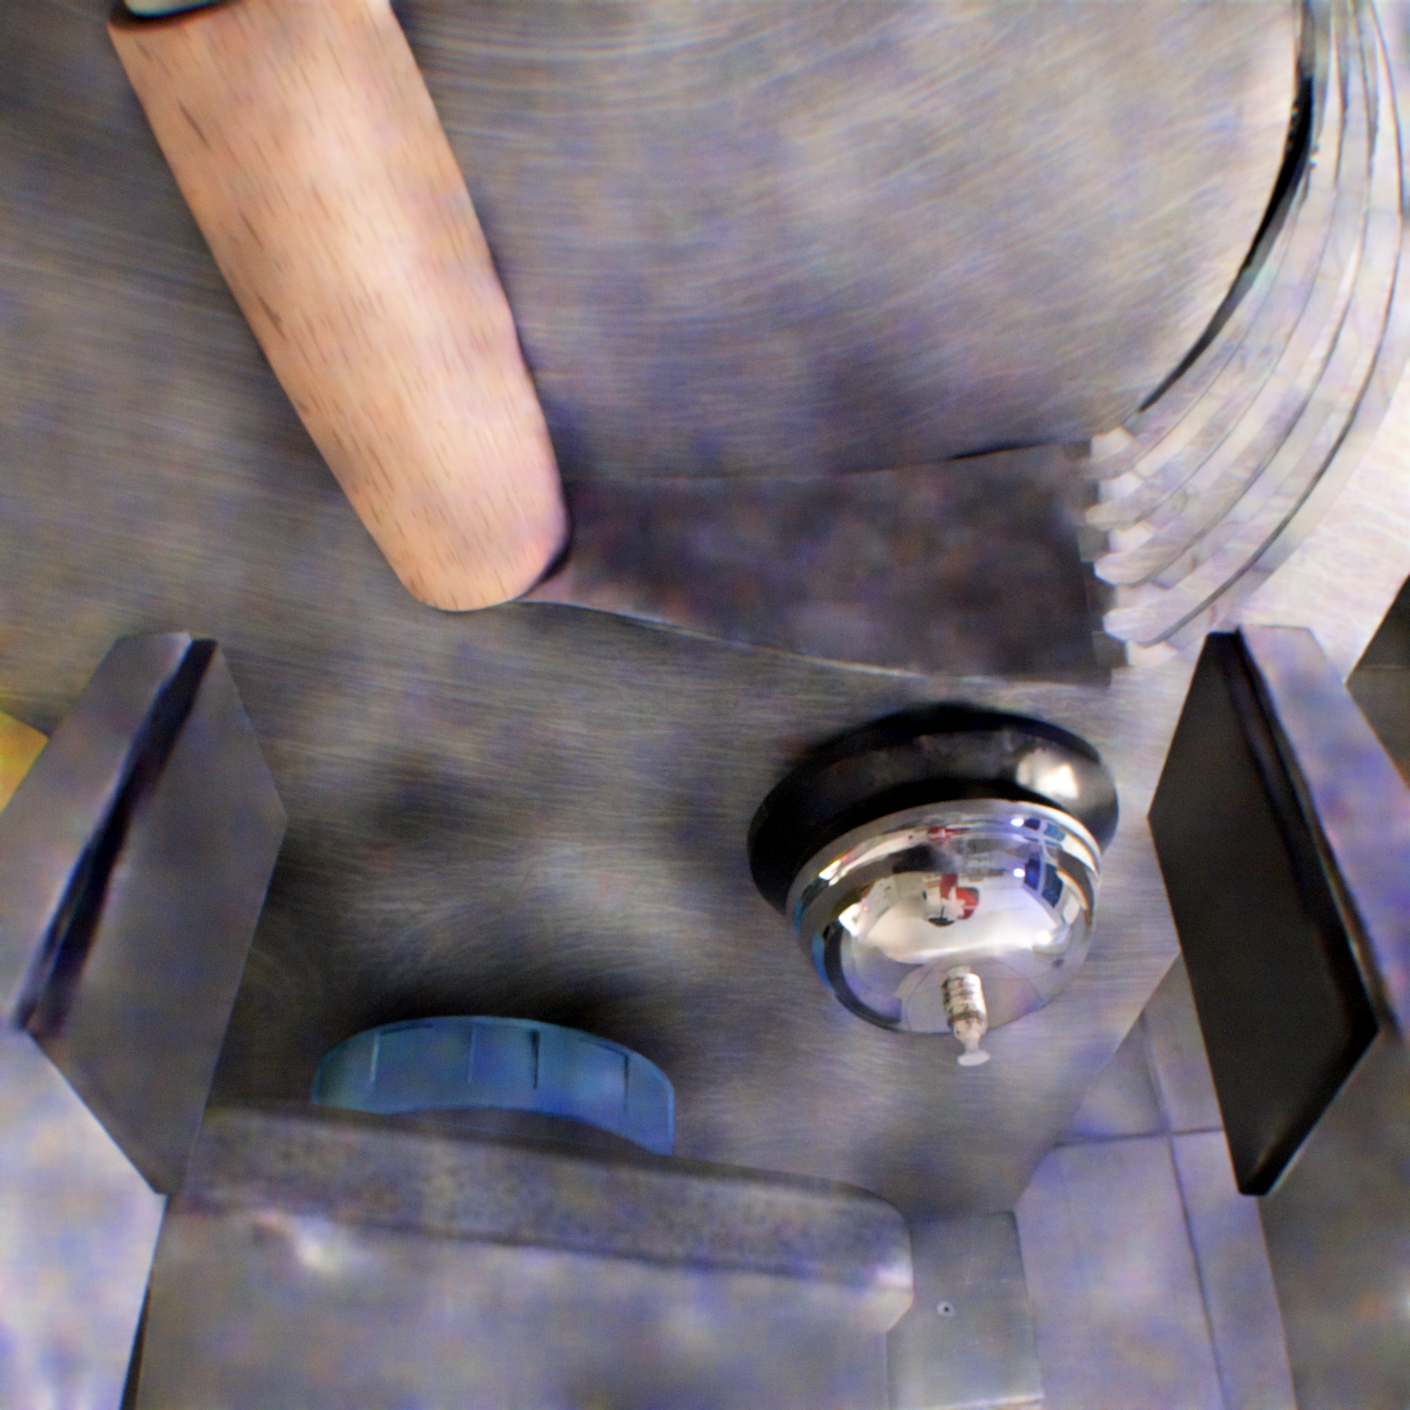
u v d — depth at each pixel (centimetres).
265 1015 33.8
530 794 25.9
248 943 8.3
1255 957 6.9
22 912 6.2
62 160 12.5
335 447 14.4
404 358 13.1
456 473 14.8
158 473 17.2
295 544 19.0
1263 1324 58.7
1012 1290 56.4
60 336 14.8
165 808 7.0
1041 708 24.6
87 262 13.8
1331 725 6.9
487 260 13.3
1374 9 8.1
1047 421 18.0
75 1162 6.4
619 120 13.2
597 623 21.4
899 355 16.7
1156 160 13.9
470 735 23.9
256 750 8.4
